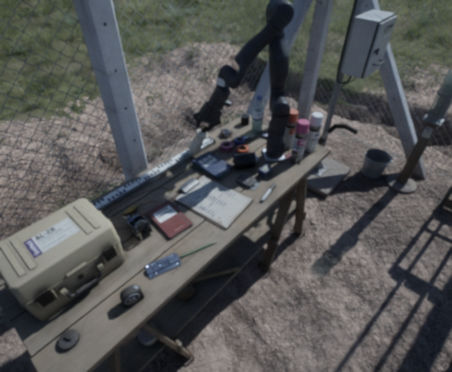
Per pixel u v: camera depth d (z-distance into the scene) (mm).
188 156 1627
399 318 1774
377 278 1971
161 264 1127
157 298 1036
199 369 1557
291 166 1603
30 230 982
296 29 2371
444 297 1877
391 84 2517
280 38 1275
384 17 1795
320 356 1613
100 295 1041
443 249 2153
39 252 918
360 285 1931
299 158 1632
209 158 1601
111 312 997
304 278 1964
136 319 981
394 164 2901
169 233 1234
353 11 1885
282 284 1929
